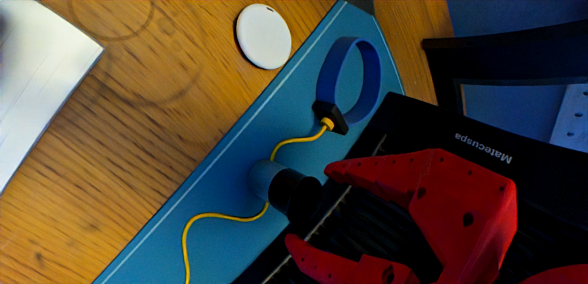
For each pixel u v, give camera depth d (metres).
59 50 0.110
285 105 0.137
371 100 0.117
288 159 0.156
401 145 0.109
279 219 0.181
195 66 0.129
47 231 0.177
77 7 0.111
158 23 0.116
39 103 0.123
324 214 0.158
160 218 0.175
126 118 0.144
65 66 0.115
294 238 0.121
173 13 0.113
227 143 0.151
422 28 0.074
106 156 0.155
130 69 0.130
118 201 0.170
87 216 0.174
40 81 0.118
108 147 0.152
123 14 0.113
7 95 0.120
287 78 0.128
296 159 0.156
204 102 0.140
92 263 0.192
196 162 0.159
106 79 0.132
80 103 0.138
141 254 0.188
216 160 0.157
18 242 0.179
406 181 0.058
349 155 0.150
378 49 0.102
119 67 0.129
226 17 0.112
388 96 0.119
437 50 0.073
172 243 0.186
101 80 0.132
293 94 0.133
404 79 0.111
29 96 0.121
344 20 0.097
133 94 0.137
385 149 0.126
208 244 0.188
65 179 0.160
